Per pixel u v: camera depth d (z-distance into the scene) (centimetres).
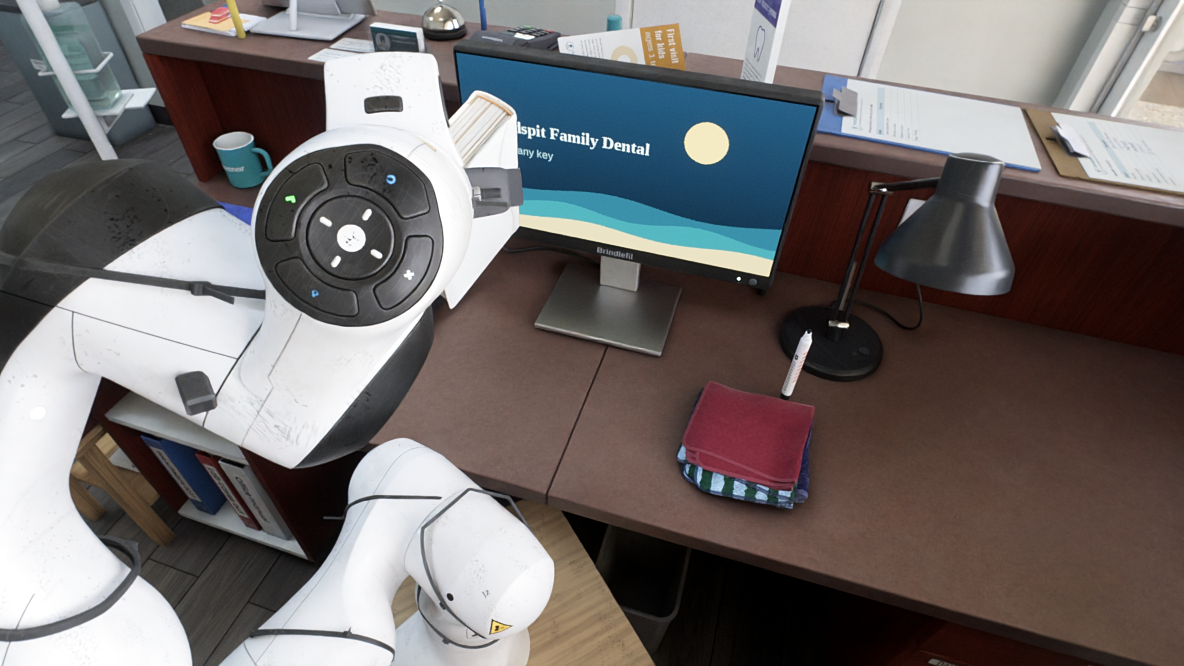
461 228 27.0
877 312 112.8
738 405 91.7
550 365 101.3
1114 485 87.8
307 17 122.0
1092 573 78.3
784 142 82.4
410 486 63.1
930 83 201.7
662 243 98.9
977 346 107.3
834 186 106.2
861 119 97.4
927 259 62.3
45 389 28.1
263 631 54.2
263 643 53.7
